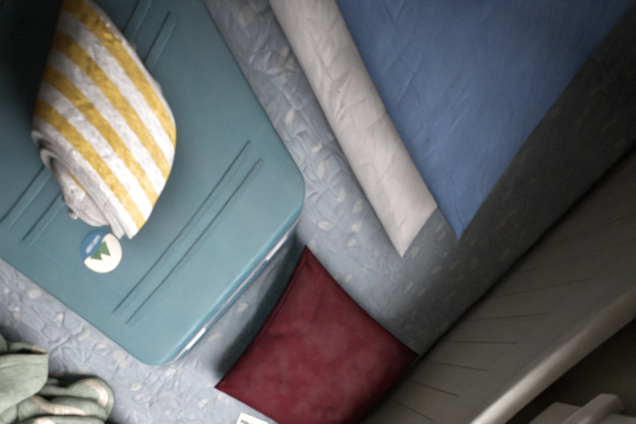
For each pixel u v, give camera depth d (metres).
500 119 0.460
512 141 0.487
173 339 0.527
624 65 0.661
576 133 0.681
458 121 0.450
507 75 0.437
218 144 0.452
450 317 0.766
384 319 0.736
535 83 0.456
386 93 0.461
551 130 0.669
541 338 0.532
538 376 0.488
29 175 0.436
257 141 0.458
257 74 0.554
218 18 0.530
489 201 0.689
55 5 0.402
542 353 0.490
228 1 0.528
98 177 0.370
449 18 0.402
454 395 0.614
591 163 0.706
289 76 0.562
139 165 0.382
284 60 0.555
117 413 0.701
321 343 0.614
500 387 0.523
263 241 0.500
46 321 0.618
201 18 0.418
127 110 0.358
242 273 0.511
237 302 0.661
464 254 0.718
